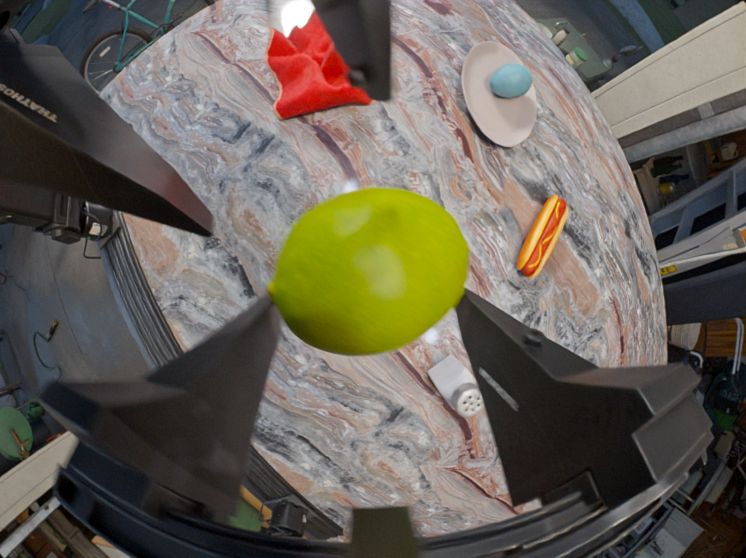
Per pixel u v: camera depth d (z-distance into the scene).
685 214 0.589
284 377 0.345
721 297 0.344
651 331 0.399
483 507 0.389
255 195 0.329
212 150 0.319
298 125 0.326
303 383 0.347
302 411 0.350
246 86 0.315
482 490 0.384
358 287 0.062
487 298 0.358
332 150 0.332
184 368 0.050
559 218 0.328
